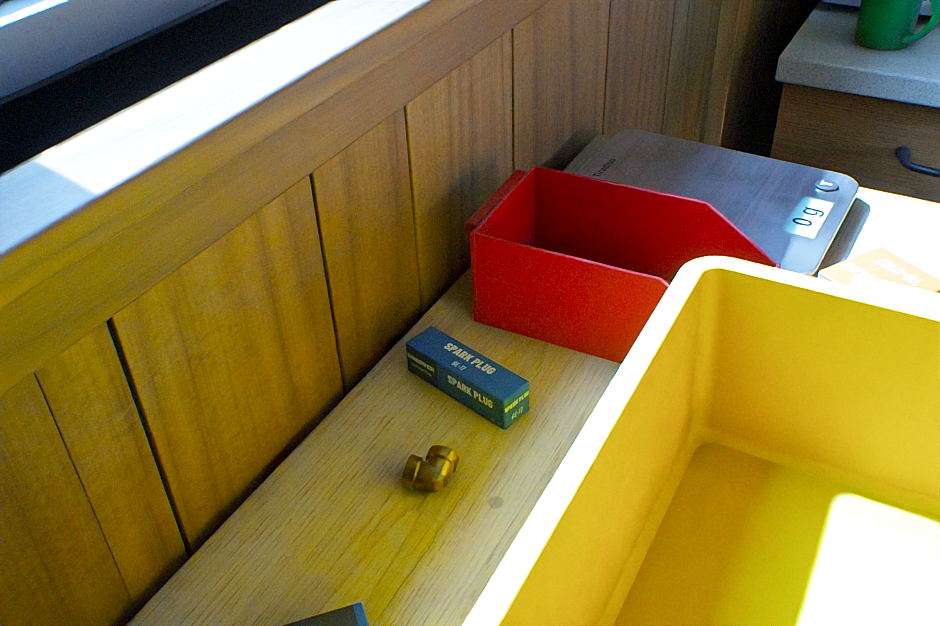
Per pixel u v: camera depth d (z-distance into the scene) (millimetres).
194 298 464
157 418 464
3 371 358
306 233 533
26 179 349
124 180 347
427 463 530
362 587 483
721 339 521
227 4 503
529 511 520
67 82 424
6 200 337
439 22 513
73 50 436
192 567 498
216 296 479
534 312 630
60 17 425
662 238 669
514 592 337
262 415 544
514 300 632
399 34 481
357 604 452
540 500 371
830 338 488
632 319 593
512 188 663
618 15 885
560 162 856
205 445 505
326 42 452
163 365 458
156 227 409
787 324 496
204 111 393
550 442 563
